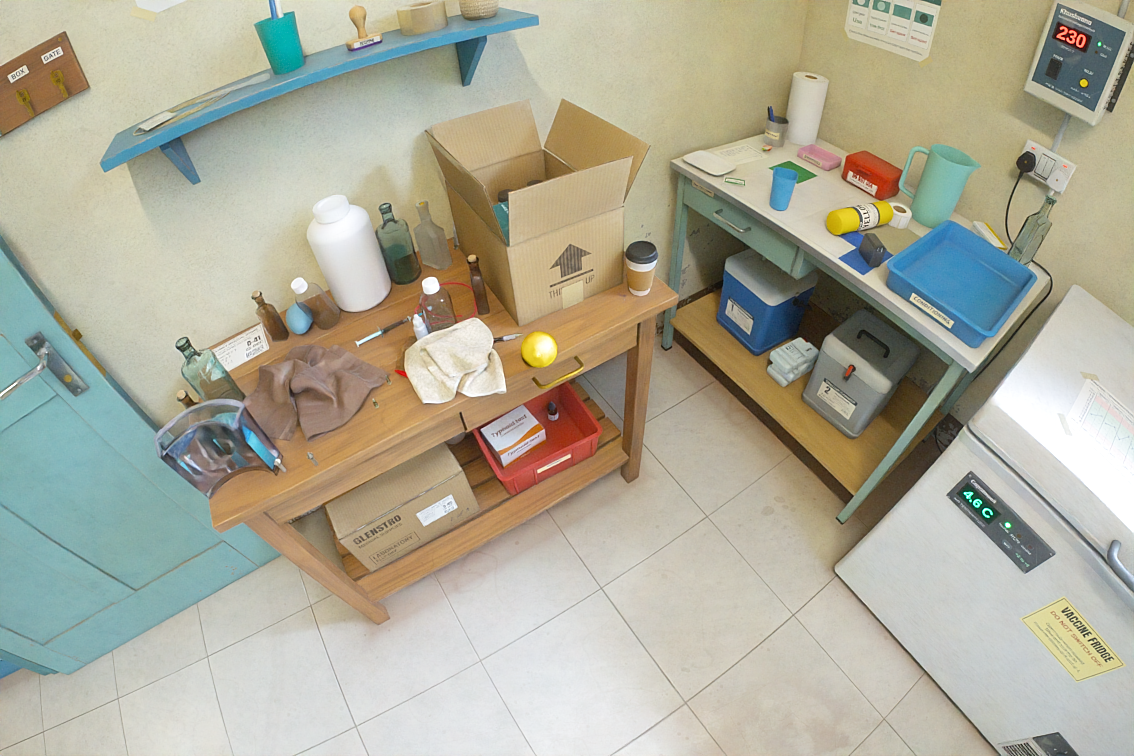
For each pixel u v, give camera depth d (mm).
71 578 992
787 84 1542
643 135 1379
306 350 980
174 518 1144
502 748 1129
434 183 1138
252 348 1022
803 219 1215
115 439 912
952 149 1112
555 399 1654
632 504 1595
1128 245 853
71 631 1068
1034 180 1021
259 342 1033
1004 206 1132
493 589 1428
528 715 1187
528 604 1395
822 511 1530
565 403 1630
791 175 1201
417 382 903
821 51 1403
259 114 818
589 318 1027
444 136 1027
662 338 2002
